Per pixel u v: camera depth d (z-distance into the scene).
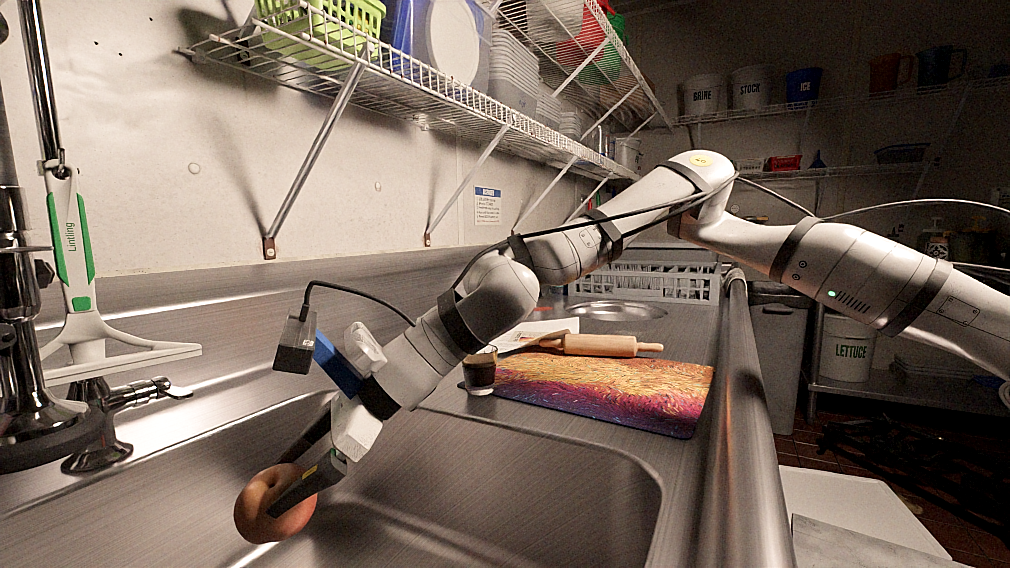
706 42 2.813
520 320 0.482
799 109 2.380
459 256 1.378
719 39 2.776
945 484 1.602
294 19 0.609
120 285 0.630
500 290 0.457
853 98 2.501
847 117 2.524
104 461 0.477
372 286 1.017
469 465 0.602
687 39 2.862
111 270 0.638
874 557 0.558
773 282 2.641
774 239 0.522
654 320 1.163
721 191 0.551
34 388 0.327
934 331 0.440
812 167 2.517
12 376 0.317
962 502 1.714
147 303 0.632
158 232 0.688
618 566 0.511
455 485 0.619
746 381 0.525
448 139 1.364
